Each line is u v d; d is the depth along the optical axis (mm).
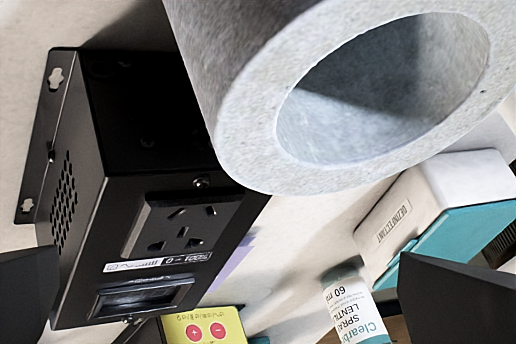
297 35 156
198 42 182
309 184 216
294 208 436
